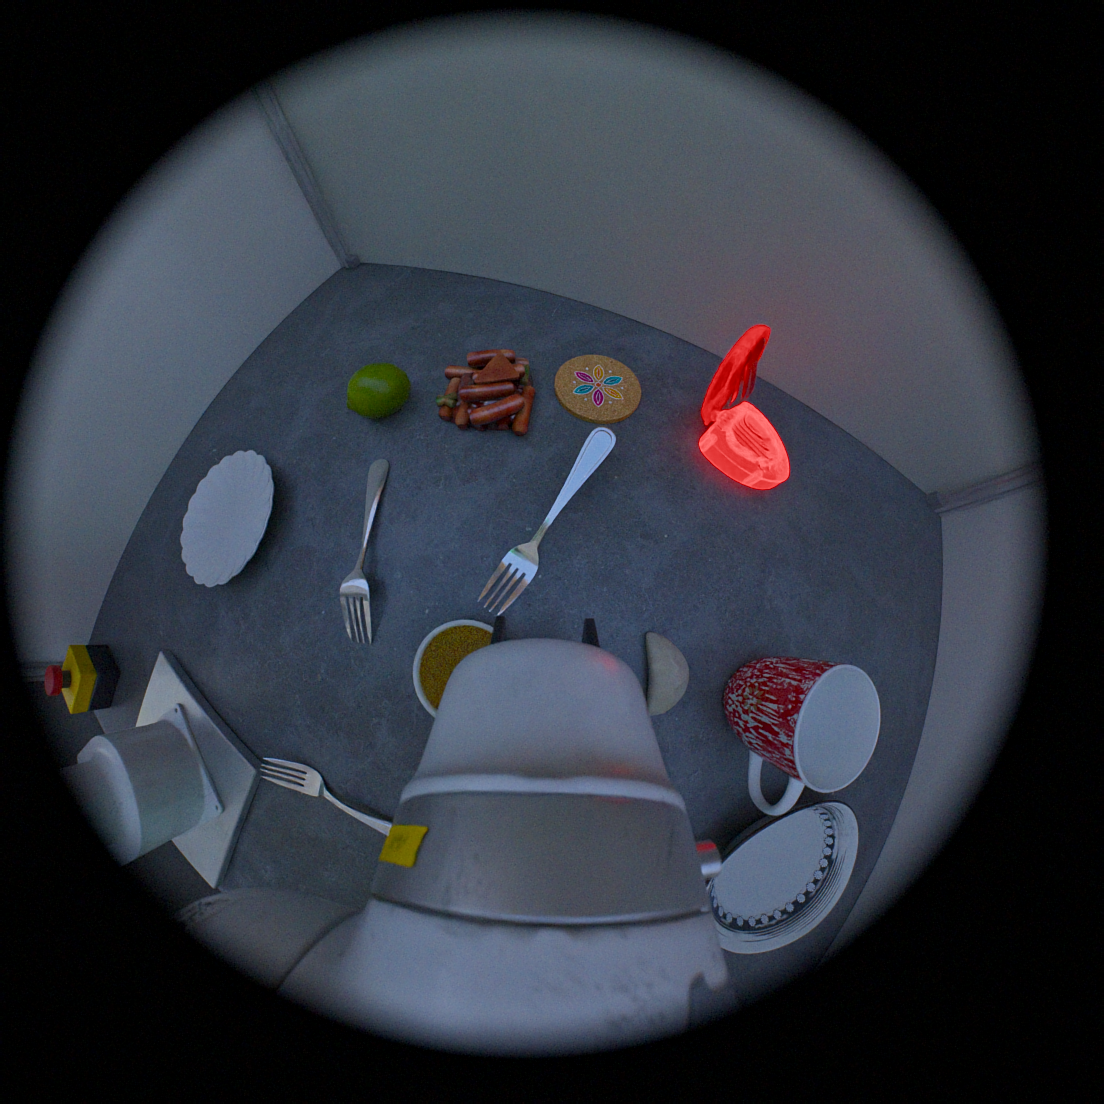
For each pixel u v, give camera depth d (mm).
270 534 262
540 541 251
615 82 110
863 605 220
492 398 267
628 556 245
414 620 236
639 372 299
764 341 188
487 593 241
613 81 110
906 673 194
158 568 257
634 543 248
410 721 213
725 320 263
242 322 311
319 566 251
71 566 196
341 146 206
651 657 210
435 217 287
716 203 166
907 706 184
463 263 346
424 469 274
